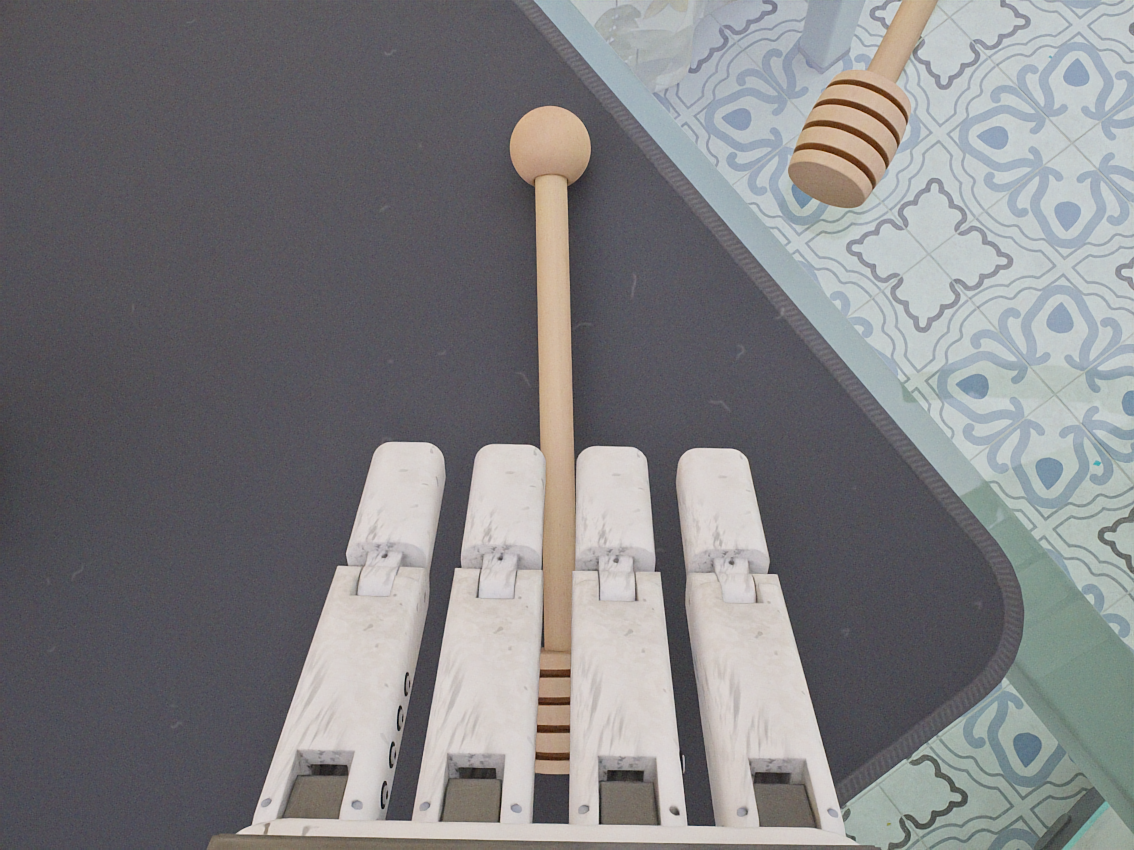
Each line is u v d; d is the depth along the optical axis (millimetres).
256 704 234
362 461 240
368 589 152
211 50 263
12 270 262
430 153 249
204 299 252
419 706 229
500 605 146
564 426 219
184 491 245
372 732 124
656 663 136
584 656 137
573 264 239
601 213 240
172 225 257
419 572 154
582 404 234
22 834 238
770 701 130
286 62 259
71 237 261
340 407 243
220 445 246
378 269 247
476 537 160
